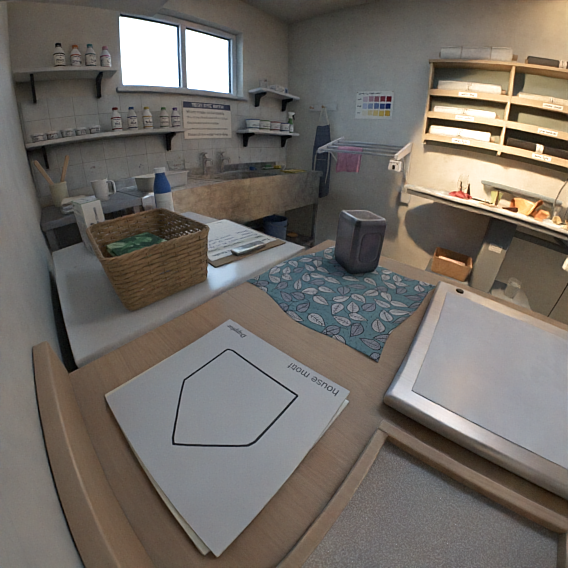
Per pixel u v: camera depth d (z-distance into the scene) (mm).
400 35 1335
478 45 1033
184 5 1172
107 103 1163
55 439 125
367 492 150
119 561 74
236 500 144
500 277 1552
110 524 97
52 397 155
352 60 1675
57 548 63
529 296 1413
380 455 178
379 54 1513
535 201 1160
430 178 1699
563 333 257
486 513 114
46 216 874
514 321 294
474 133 1271
